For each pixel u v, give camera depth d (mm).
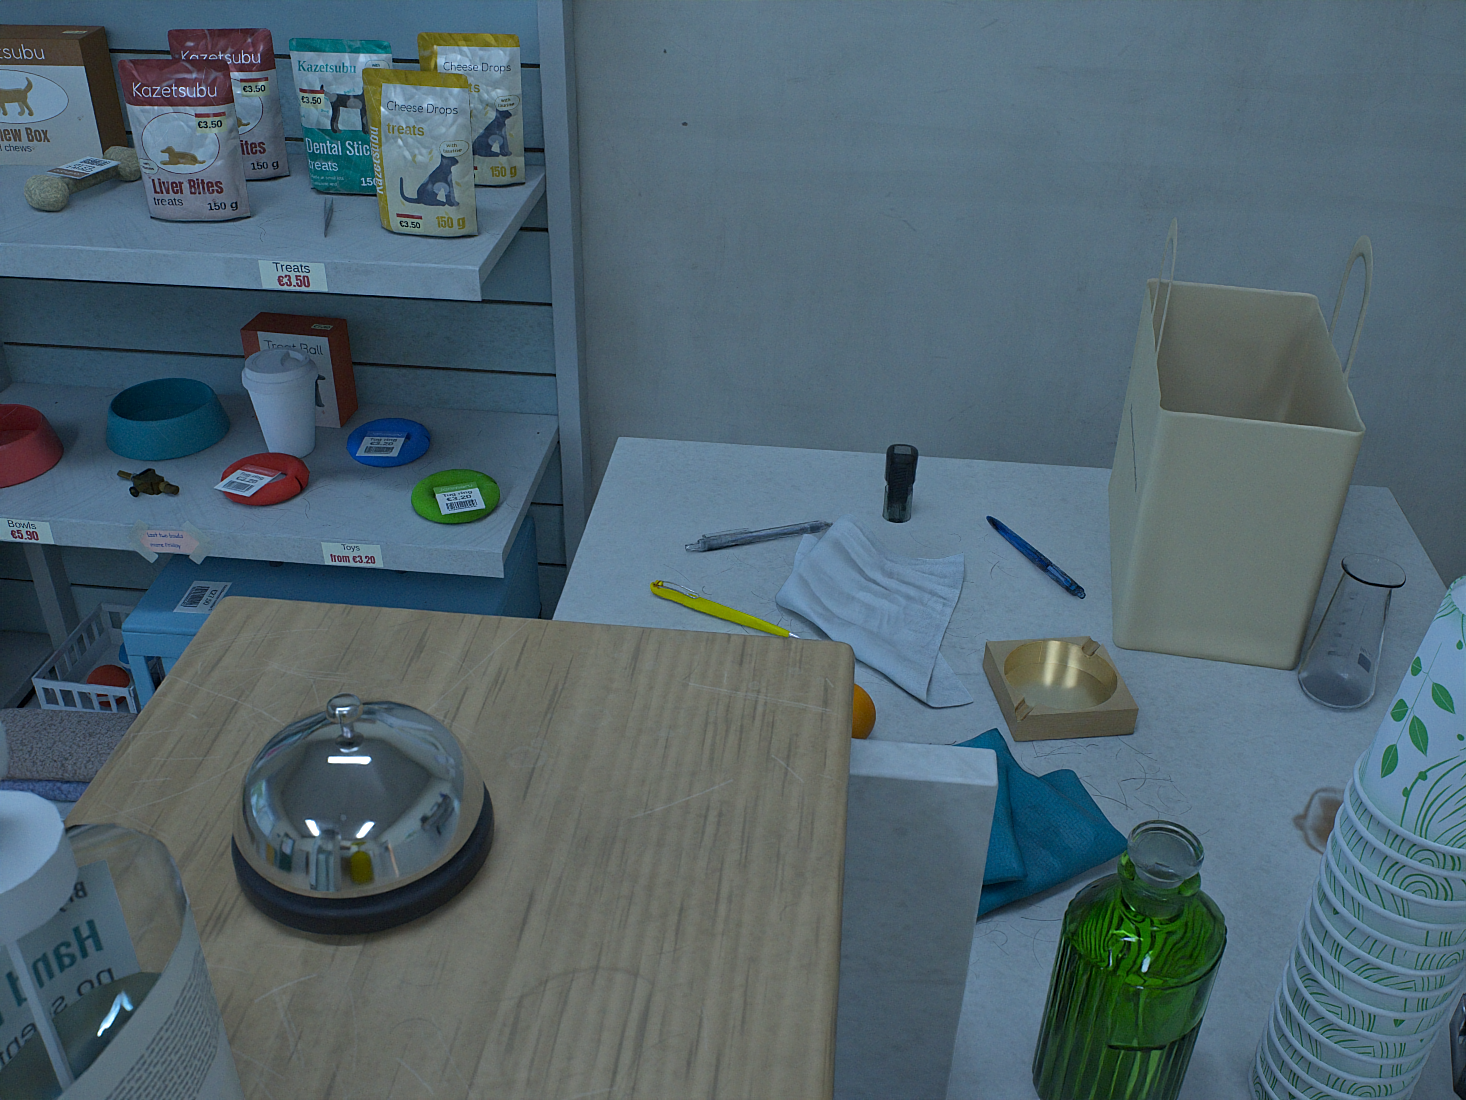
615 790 497
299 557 1635
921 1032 641
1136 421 1179
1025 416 1845
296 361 1740
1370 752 655
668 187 1728
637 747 517
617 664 558
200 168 1478
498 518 1662
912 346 1809
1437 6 1529
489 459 1782
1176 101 1612
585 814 486
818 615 1130
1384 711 1068
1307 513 1035
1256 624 1093
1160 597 1098
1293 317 1225
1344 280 1110
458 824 446
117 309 1870
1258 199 1663
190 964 329
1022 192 1687
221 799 489
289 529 1633
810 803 493
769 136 1682
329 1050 402
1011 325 1780
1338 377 1091
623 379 1875
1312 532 1042
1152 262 1717
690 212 1742
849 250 1748
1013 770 942
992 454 1880
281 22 1644
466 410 1895
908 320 1790
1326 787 994
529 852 470
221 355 1897
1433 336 1730
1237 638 1103
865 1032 644
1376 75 1574
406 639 570
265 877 433
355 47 1523
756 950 437
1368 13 1540
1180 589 1091
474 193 1468
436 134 1423
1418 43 1551
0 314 1891
